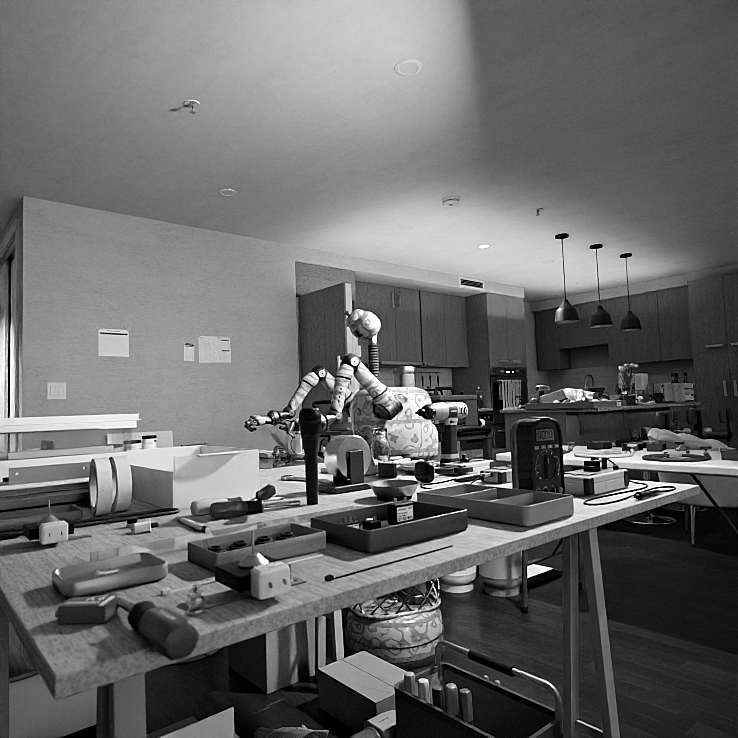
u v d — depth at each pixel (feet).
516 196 13.712
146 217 14.283
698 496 11.880
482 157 11.458
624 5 7.154
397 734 4.977
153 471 3.897
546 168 12.114
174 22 7.180
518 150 11.195
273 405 16.306
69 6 6.836
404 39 7.671
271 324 16.460
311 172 11.900
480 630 8.066
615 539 12.964
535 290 25.553
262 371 16.158
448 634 7.966
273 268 16.641
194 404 14.799
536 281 23.621
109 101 8.938
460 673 5.284
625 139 10.878
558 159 11.680
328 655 7.425
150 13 7.003
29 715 5.385
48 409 12.630
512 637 7.790
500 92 9.070
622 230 16.813
